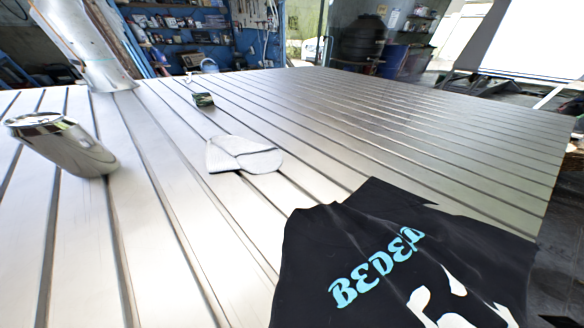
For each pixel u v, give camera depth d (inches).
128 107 22.36
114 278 7.58
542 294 35.28
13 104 21.77
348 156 15.53
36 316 6.59
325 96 29.03
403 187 12.68
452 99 30.36
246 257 8.46
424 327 6.03
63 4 20.34
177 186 11.94
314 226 9.07
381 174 13.74
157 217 10.00
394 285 7.24
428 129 20.51
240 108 23.49
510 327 6.25
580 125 78.68
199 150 15.41
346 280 7.26
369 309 6.34
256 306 7.00
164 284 7.47
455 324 6.40
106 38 74.04
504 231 9.89
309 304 6.28
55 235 9.01
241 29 145.89
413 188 12.64
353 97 29.40
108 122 18.93
